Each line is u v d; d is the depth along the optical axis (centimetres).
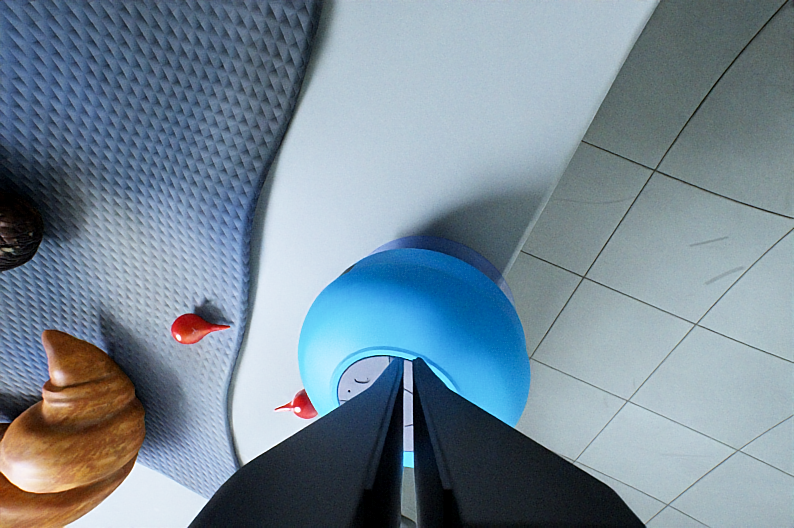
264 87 15.9
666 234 102.3
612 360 120.8
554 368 126.8
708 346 112.3
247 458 27.4
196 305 22.1
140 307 23.2
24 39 17.7
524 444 6.8
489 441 6.9
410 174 16.5
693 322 110.4
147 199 19.8
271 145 17.0
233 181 17.9
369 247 18.4
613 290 111.6
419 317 13.1
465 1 13.6
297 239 19.1
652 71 88.8
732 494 131.0
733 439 122.8
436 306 13.1
